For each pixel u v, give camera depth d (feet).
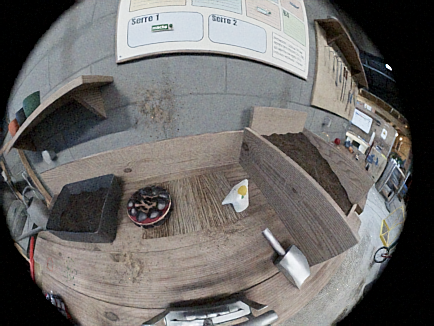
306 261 0.641
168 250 0.957
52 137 0.830
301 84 1.501
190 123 1.525
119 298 0.443
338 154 1.271
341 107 2.088
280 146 1.607
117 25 0.465
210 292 0.641
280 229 1.076
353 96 1.852
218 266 0.841
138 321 0.298
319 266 0.592
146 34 0.679
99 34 0.451
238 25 0.789
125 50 0.717
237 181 1.713
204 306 0.502
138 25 0.570
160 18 0.589
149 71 0.999
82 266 0.543
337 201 1.037
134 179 1.677
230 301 0.514
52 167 1.033
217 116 1.565
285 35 0.867
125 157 1.428
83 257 0.637
